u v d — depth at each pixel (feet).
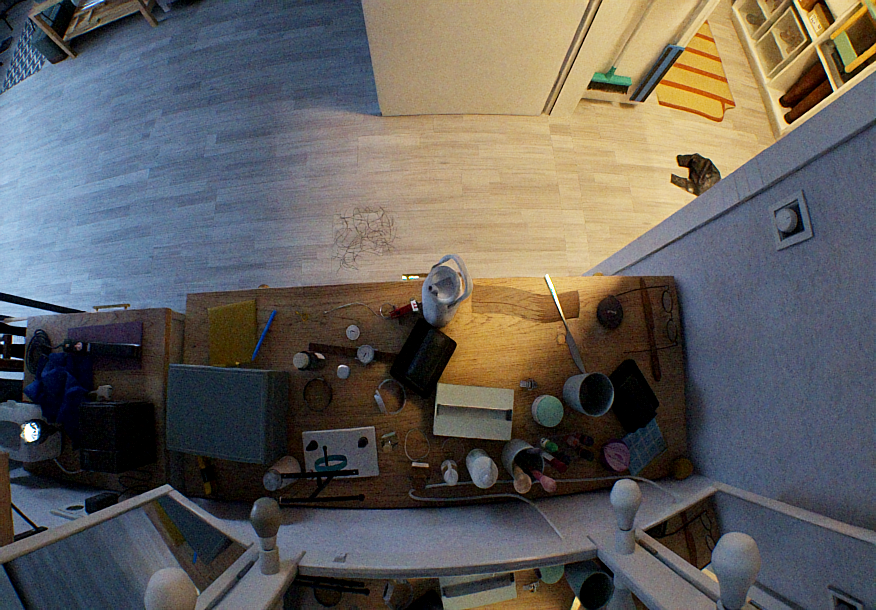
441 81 4.802
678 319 2.629
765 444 1.756
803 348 1.506
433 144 5.472
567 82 4.763
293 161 5.430
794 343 1.570
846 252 1.213
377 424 2.516
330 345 2.580
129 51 5.876
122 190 5.393
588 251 5.255
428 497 2.448
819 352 1.397
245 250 5.228
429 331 2.407
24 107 5.776
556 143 5.501
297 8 5.919
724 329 2.176
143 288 5.143
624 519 1.346
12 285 5.146
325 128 5.512
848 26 3.371
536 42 4.055
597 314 2.611
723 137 5.621
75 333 2.407
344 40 5.780
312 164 5.421
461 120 5.538
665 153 5.526
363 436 2.459
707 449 2.315
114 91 5.725
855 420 1.157
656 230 2.913
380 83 4.784
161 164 5.452
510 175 5.409
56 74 5.879
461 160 5.436
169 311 2.493
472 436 2.350
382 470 2.472
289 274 5.179
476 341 2.599
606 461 2.317
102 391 2.315
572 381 2.410
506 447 2.426
